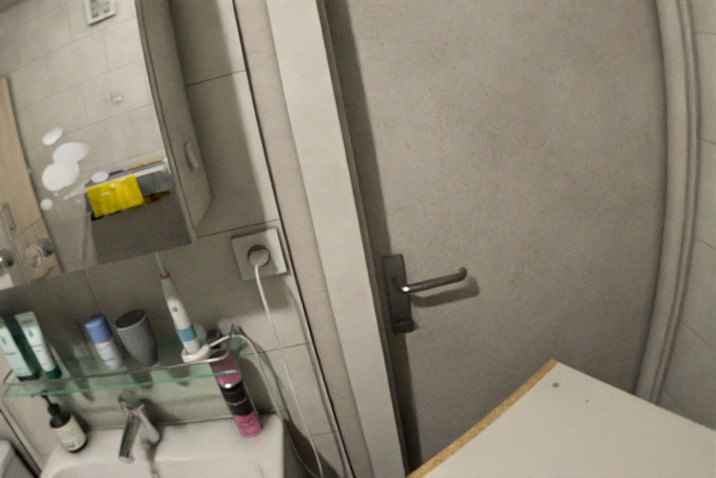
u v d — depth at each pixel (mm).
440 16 747
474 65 786
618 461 552
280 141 716
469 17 752
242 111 682
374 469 999
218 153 701
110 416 866
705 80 716
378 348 865
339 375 893
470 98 809
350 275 802
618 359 1115
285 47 652
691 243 891
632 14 769
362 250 787
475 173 863
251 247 762
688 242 890
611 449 580
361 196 853
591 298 1014
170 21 603
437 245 908
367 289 816
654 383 1088
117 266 745
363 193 851
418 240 899
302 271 801
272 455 772
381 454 981
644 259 999
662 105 854
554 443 634
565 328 1035
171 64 590
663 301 1010
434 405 1065
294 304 812
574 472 566
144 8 483
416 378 1025
